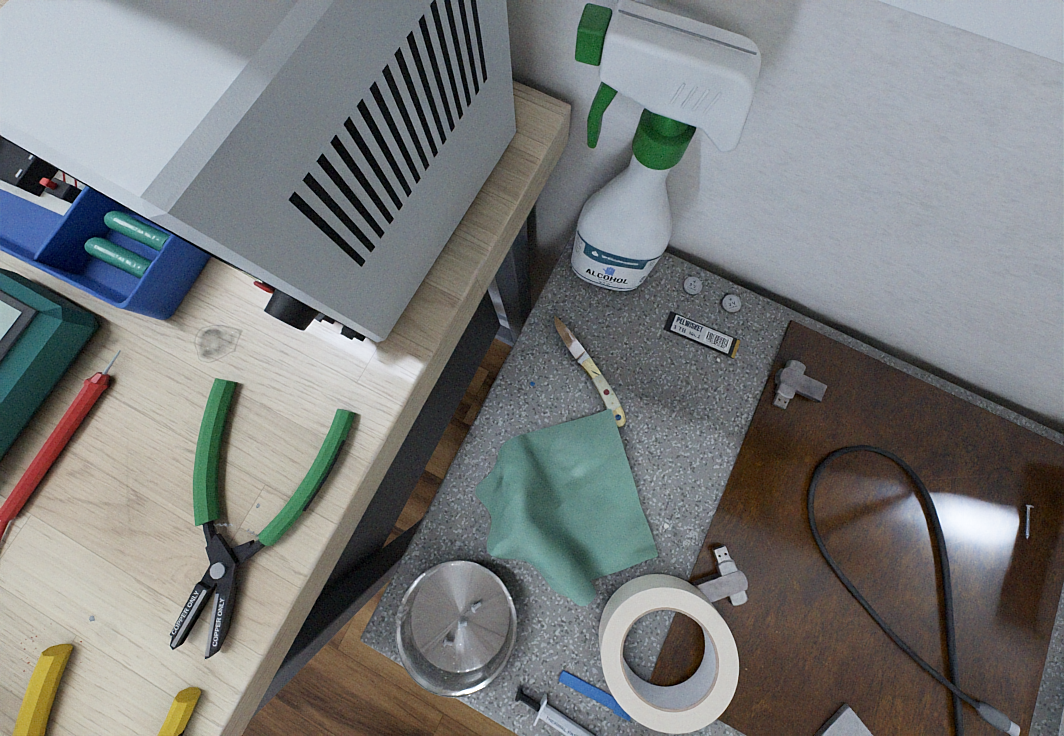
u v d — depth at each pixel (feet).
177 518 0.727
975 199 0.716
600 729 1.003
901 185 0.756
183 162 0.315
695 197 1.043
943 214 0.769
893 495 1.101
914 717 1.000
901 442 1.128
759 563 1.069
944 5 0.514
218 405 0.732
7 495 0.735
